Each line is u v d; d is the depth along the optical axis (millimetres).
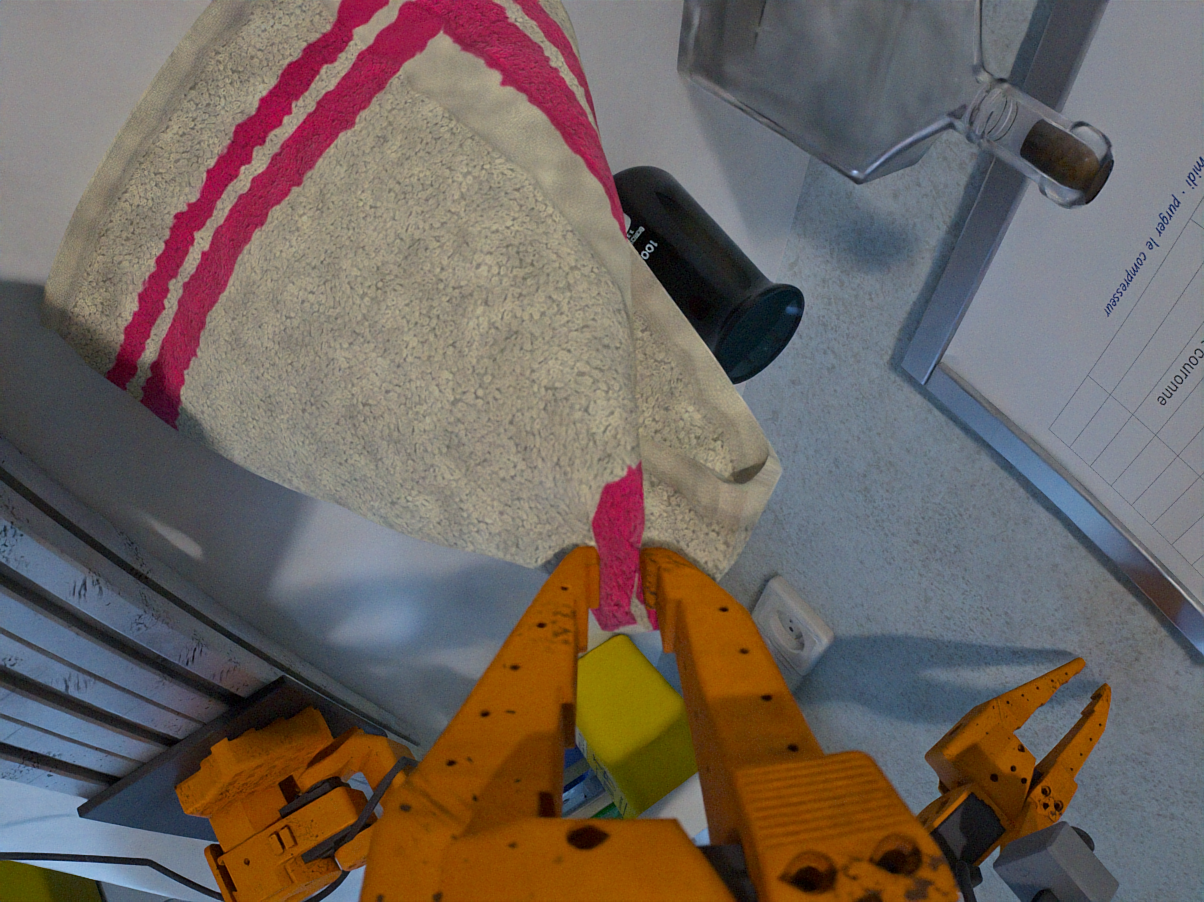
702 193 331
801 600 553
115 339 194
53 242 171
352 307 162
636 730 643
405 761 336
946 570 406
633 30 243
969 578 392
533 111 163
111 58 150
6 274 167
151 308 195
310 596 362
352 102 176
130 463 238
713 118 299
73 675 231
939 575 413
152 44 154
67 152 158
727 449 161
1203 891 308
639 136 283
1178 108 194
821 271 392
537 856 69
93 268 179
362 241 163
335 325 164
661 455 162
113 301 188
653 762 624
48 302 172
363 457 168
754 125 318
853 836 70
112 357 196
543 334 143
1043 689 323
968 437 353
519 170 156
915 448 389
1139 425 260
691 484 153
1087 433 284
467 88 165
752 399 499
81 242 172
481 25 169
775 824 73
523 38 170
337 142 175
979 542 375
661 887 66
